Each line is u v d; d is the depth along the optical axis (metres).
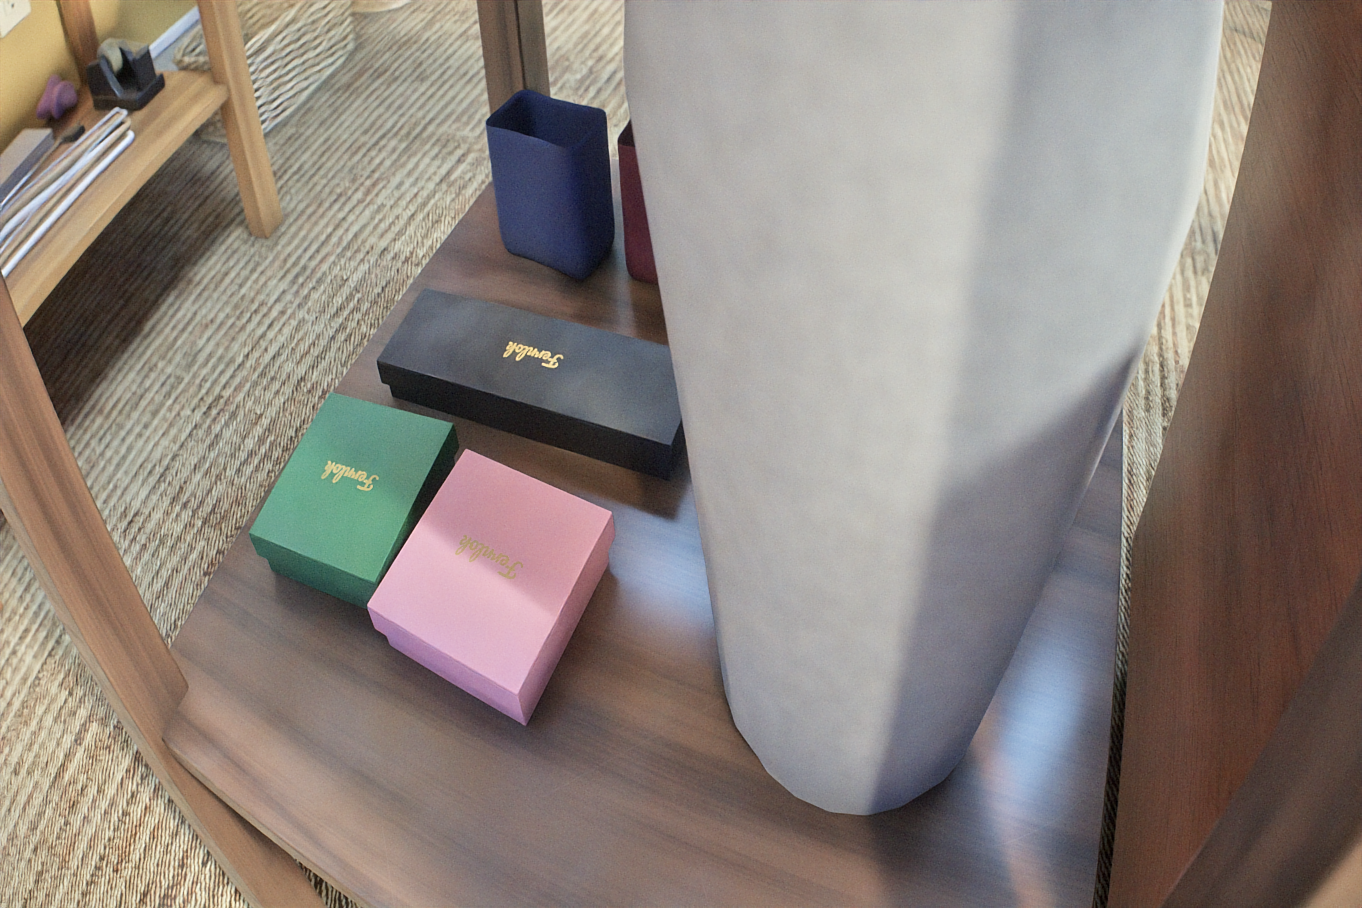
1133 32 0.171
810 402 0.259
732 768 0.404
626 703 0.426
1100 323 0.222
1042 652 0.430
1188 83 0.180
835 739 0.351
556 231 0.603
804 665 0.331
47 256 0.804
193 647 0.446
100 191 0.876
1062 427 0.245
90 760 0.663
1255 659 0.342
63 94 1.041
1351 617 0.116
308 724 0.419
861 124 0.203
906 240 0.217
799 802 0.393
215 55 0.976
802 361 0.252
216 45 0.965
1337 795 0.108
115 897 0.588
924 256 0.218
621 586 0.467
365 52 1.485
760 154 0.221
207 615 0.459
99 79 0.997
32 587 0.783
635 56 0.233
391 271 1.065
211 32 0.956
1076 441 0.251
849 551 0.287
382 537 0.453
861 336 0.239
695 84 0.220
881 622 0.303
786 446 0.274
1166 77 0.178
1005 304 0.220
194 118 0.957
